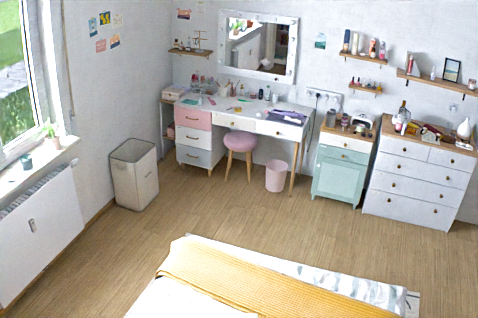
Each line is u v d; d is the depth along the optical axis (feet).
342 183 11.305
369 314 6.059
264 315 6.143
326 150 11.025
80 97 9.221
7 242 7.252
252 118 11.196
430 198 10.366
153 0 11.111
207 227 10.933
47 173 8.655
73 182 9.126
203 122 11.917
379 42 10.323
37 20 7.637
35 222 8.038
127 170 10.665
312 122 12.351
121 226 10.797
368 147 10.474
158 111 13.117
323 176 11.442
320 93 11.632
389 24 9.954
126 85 10.997
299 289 6.599
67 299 8.389
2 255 7.141
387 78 10.727
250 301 6.382
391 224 11.117
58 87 8.383
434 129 10.282
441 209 10.370
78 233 9.681
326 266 9.697
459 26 9.100
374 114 11.410
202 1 11.747
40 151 8.416
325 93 11.569
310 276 6.975
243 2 11.292
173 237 10.524
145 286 8.976
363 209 11.494
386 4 9.712
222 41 12.020
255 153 13.716
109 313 8.182
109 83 10.213
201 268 7.034
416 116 10.883
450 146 9.534
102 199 11.095
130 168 10.584
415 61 9.717
